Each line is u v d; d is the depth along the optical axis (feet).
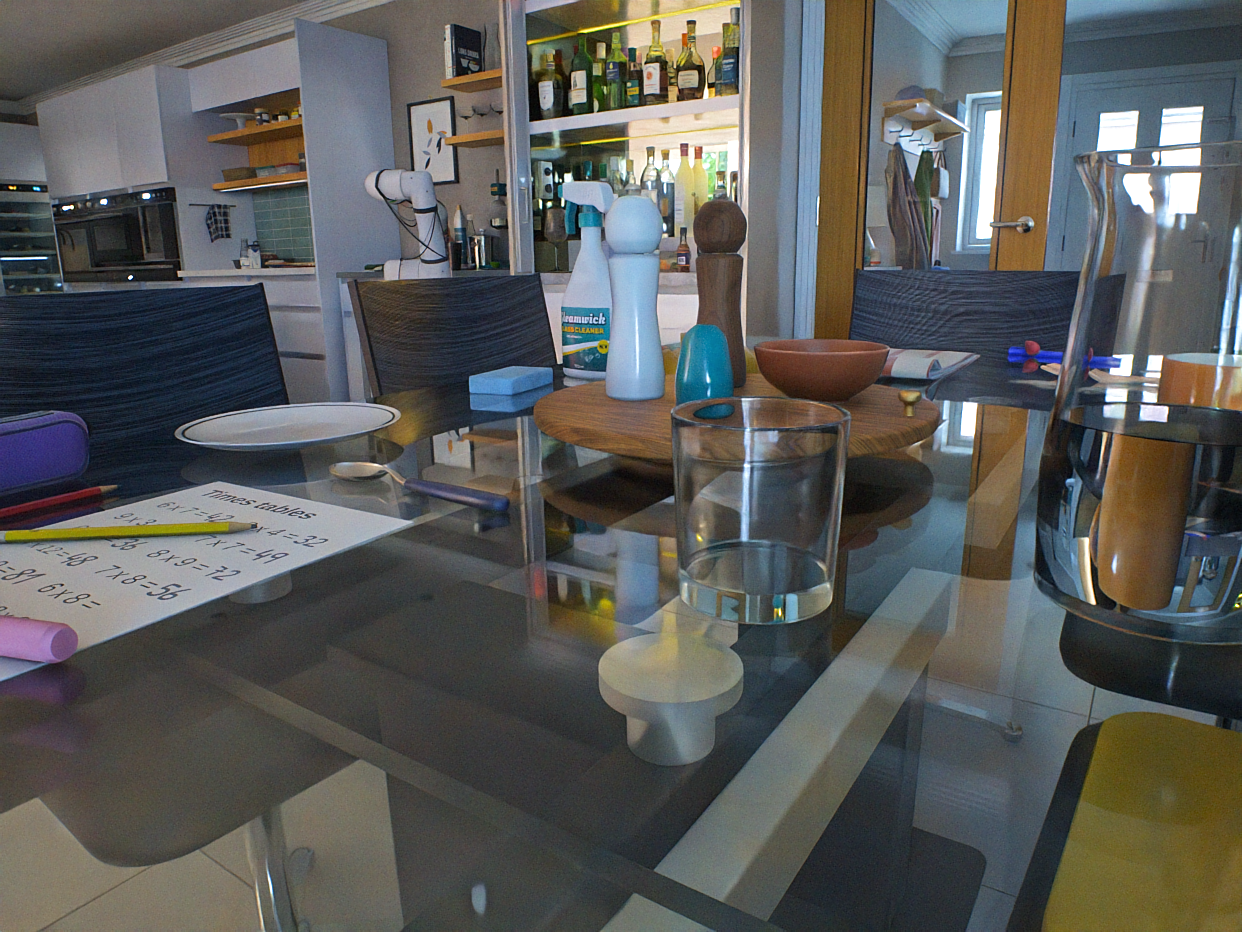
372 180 11.109
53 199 19.672
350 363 14.986
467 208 14.723
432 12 14.210
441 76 14.405
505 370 3.524
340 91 14.281
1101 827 1.978
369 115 14.864
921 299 5.560
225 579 1.389
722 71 8.279
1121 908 1.721
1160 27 16.751
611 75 8.978
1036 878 1.934
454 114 14.385
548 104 9.520
